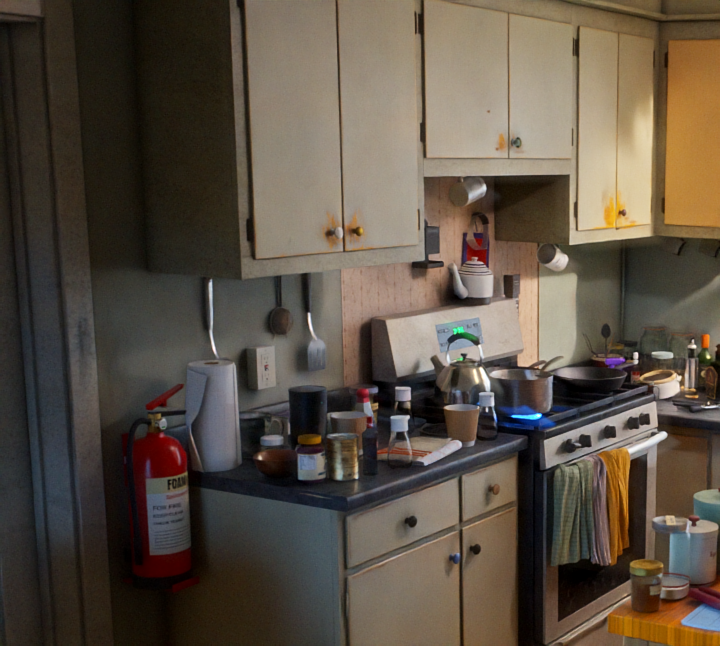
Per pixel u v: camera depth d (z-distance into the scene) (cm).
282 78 338.8
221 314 373.5
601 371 476.6
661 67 524.0
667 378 538.3
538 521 412.5
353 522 339.0
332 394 416.4
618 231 509.5
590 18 473.8
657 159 531.5
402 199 387.6
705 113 518.2
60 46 316.4
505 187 485.4
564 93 461.6
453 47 401.8
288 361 399.8
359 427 373.0
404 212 389.0
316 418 362.6
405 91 383.5
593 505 419.6
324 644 343.6
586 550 417.9
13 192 323.5
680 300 572.6
